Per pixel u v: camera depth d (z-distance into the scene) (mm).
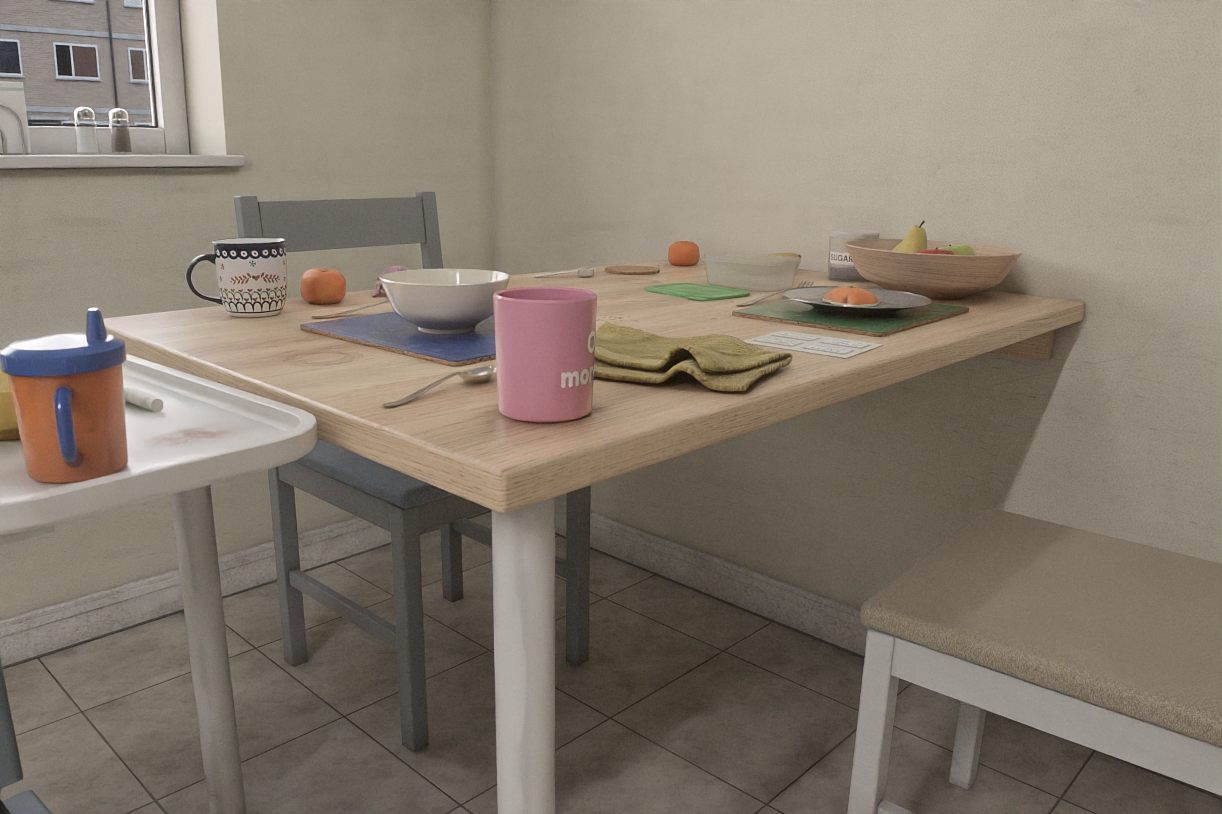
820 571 1903
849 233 1600
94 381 608
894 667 1065
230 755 1300
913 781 1474
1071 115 1426
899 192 1644
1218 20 1268
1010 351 1521
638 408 774
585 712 1653
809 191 1768
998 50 1483
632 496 2240
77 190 1695
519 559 718
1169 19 1310
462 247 2366
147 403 791
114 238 1759
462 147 2307
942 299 1428
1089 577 1140
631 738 1580
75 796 1394
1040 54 1440
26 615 1753
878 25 1615
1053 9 1415
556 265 2282
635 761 1518
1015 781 1473
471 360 928
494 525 725
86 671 1739
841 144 1705
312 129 2011
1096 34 1380
